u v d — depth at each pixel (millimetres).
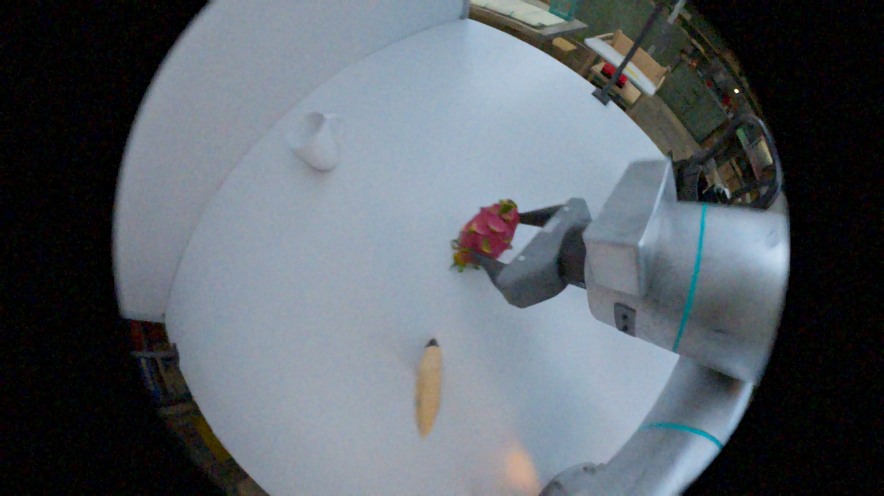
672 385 77
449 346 327
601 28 980
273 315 320
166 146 144
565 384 314
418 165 398
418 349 324
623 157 436
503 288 192
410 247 362
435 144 411
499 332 335
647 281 80
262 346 302
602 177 415
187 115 166
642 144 459
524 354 327
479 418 298
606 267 97
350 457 260
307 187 382
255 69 262
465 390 310
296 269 344
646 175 98
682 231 71
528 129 432
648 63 626
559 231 191
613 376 315
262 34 201
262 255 345
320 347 314
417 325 333
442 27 547
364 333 326
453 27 549
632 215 86
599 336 335
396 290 345
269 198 374
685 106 1452
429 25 533
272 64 292
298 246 354
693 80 1020
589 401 303
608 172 420
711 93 865
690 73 997
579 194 400
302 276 341
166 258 255
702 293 53
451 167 400
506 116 438
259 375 285
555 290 180
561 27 645
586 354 327
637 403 294
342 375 306
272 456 226
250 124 362
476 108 440
